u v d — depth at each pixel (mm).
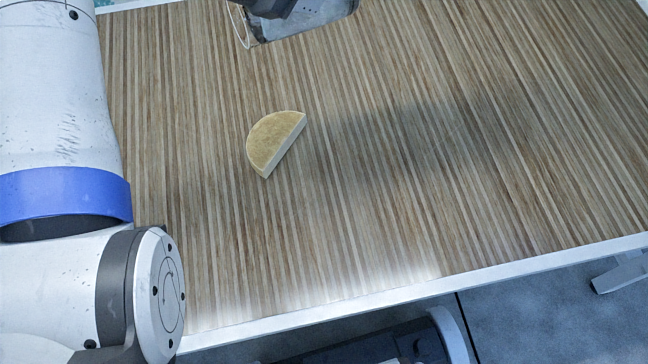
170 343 239
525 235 697
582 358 1271
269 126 771
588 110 806
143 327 212
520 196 729
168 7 956
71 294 209
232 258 690
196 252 696
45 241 233
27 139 232
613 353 1276
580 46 878
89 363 195
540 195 729
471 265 676
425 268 676
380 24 918
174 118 818
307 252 692
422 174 752
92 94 256
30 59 232
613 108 807
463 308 1344
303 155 774
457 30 906
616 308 1334
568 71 849
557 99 819
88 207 240
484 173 750
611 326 1310
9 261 219
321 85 846
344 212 722
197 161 773
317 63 872
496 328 1315
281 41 902
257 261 687
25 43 231
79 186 240
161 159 777
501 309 1340
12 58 230
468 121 800
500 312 1336
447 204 725
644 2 934
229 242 702
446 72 855
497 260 679
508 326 1317
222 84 853
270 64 874
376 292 661
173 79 861
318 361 1106
